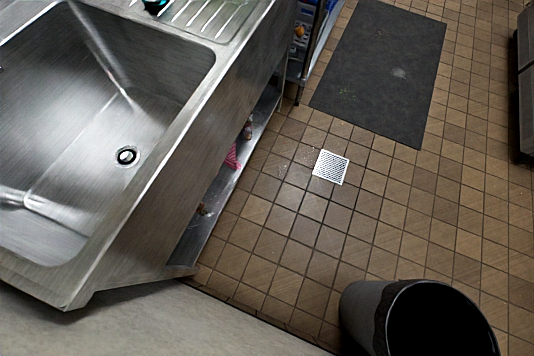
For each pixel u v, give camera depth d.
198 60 0.624
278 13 0.746
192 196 0.662
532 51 1.674
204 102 0.506
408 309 1.058
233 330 0.708
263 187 1.389
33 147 0.672
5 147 0.611
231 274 1.197
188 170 0.571
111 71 0.805
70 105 0.725
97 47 0.727
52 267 0.366
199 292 1.002
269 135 1.531
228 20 0.618
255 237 1.276
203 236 1.067
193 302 0.813
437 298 0.865
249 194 1.369
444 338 0.864
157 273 0.680
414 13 2.127
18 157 0.647
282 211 1.341
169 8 0.624
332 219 1.343
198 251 1.041
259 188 1.385
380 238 1.319
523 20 1.892
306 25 1.579
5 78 0.561
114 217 0.401
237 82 0.648
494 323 1.191
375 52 1.895
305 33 1.548
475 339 0.756
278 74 1.428
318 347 0.974
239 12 0.637
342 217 1.351
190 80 0.714
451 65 1.904
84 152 0.765
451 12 2.177
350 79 1.763
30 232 0.498
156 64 0.712
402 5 2.168
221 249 1.240
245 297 1.160
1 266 0.362
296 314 1.147
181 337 0.508
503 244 1.352
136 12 0.610
